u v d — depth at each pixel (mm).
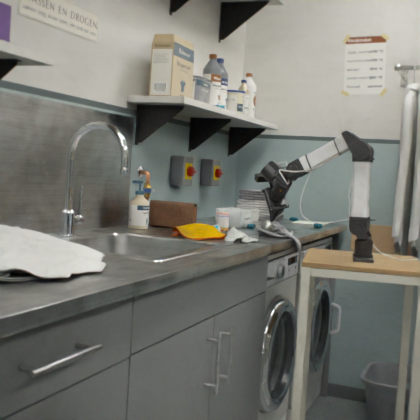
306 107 3531
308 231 2839
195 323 1745
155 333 1527
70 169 2030
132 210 2442
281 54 3577
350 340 3465
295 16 3544
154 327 1520
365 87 3414
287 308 2618
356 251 2319
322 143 3502
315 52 3508
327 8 3480
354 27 3430
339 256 2369
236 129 3523
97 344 1219
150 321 1499
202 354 1808
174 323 1621
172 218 2568
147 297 1476
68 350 1200
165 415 1613
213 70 2904
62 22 2093
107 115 2384
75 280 1304
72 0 2139
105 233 2202
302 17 3530
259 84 3625
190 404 1755
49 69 2055
